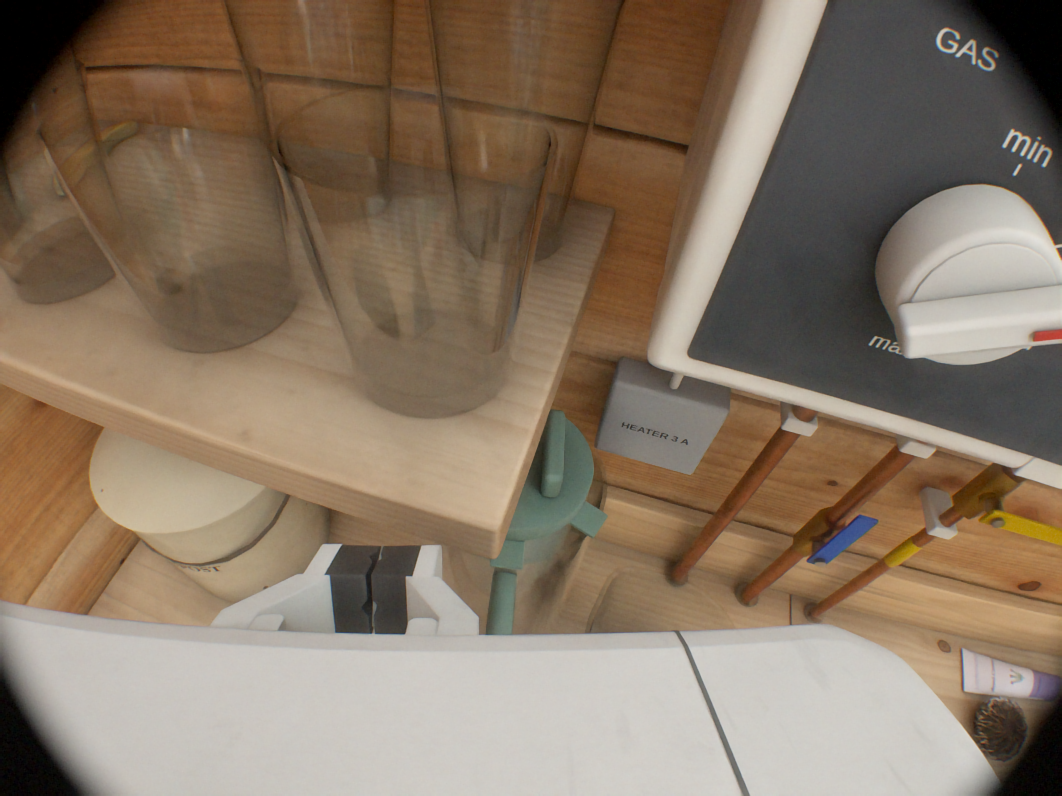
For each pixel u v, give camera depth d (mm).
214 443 179
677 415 379
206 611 487
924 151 101
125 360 196
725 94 129
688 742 65
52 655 69
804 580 527
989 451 157
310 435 182
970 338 98
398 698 71
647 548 563
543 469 311
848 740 64
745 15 124
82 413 200
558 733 66
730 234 132
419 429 188
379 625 120
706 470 473
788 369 155
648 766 61
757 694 73
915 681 75
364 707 69
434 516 171
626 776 60
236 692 69
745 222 127
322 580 114
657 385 373
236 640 79
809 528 430
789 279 134
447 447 185
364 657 78
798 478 447
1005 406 141
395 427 188
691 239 138
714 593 552
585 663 79
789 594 558
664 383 375
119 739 57
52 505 413
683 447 403
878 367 145
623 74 255
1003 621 489
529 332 228
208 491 371
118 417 190
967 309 99
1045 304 90
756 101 107
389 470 176
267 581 474
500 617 306
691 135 269
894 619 540
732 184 122
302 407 190
